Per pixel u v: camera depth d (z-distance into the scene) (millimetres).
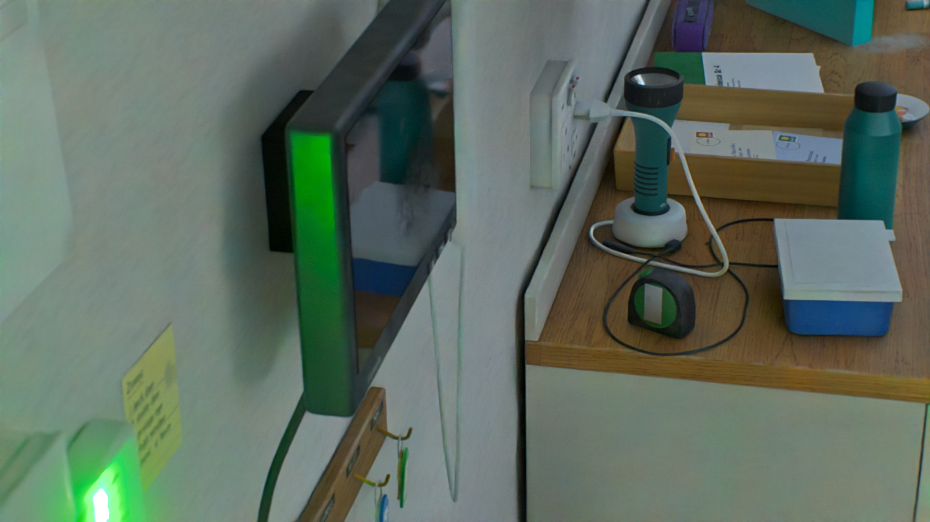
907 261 2136
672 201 2217
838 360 1931
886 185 2124
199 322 1019
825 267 1987
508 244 1911
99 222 872
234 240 1065
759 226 2230
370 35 1100
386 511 1333
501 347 1921
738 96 2491
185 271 990
